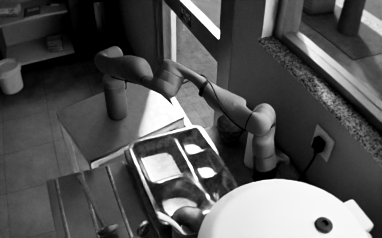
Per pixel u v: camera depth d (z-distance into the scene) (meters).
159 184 1.316
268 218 0.847
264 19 1.316
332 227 0.817
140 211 1.341
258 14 1.342
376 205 0.975
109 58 1.421
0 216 2.268
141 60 1.317
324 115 1.125
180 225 1.175
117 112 1.648
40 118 3.012
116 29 4.123
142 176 1.343
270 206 0.877
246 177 1.397
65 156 2.696
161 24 2.545
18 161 2.644
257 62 1.440
